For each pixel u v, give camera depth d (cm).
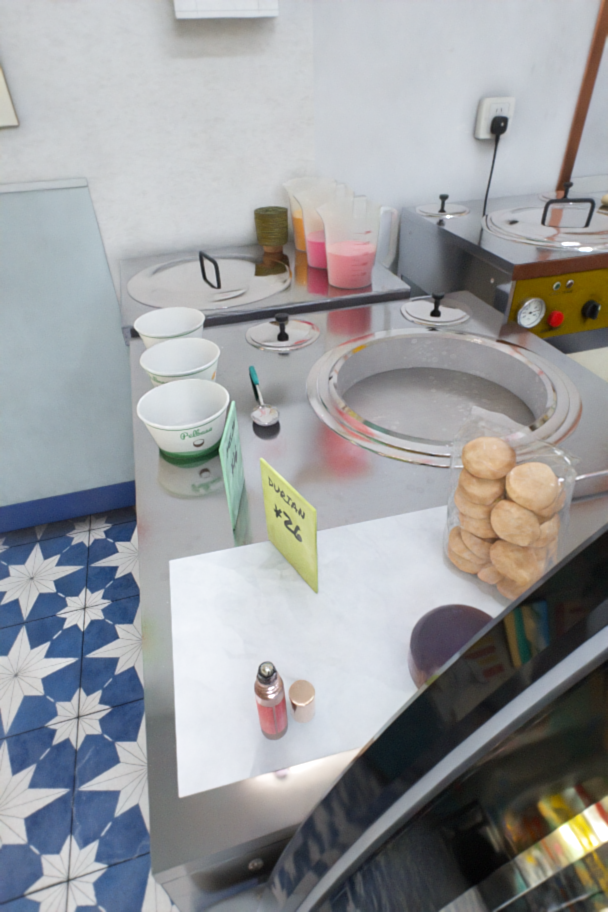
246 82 111.8
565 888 35.5
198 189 121.2
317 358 83.6
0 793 103.0
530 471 40.9
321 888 24.0
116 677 121.8
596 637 16.5
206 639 43.5
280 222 119.5
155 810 33.7
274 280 107.8
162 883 32.4
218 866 33.4
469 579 47.7
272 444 65.3
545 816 16.6
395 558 49.9
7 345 129.1
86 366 137.9
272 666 33.0
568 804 16.2
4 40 97.4
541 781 17.0
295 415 70.5
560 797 16.4
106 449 154.4
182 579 48.6
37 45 99.0
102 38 101.1
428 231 122.5
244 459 63.0
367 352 85.7
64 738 111.1
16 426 142.2
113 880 91.5
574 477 40.0
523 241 105.3
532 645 17.5
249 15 100.2
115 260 125.1
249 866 35.1
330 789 23.6
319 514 55.1
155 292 103.8
